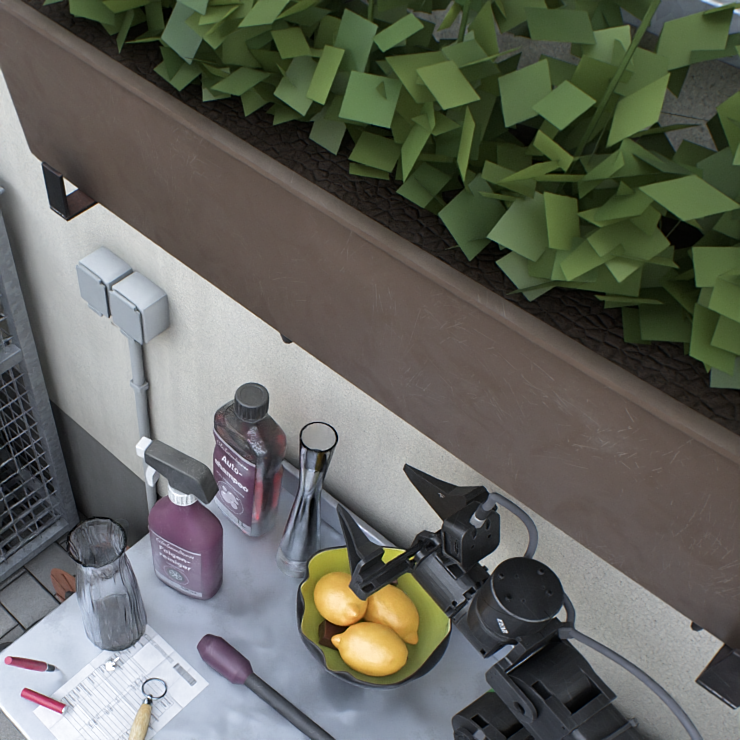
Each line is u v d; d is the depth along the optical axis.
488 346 0.487
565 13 0.453
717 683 0.494
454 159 0.502
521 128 0.570
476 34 0.468
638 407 0.436
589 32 0.443
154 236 0.695
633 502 0.486
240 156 0.530
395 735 1.030
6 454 2.191
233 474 1.086
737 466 0.416
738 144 0.424
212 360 1.198
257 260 0.604
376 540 1.121
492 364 0.494
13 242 1.453
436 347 0.521
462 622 0.811
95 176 0.702
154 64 0.610
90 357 1.511
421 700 1.053
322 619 1.040
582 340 0.467
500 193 0.492
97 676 1.070
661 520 0.479
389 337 0.550
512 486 0.560
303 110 0.510
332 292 0.563
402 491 1.050
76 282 1.367
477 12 0.471
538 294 0.473
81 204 0.736
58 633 1.102
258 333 1.071
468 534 0.753
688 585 0.499
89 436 1.767
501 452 0.544
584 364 0.436
